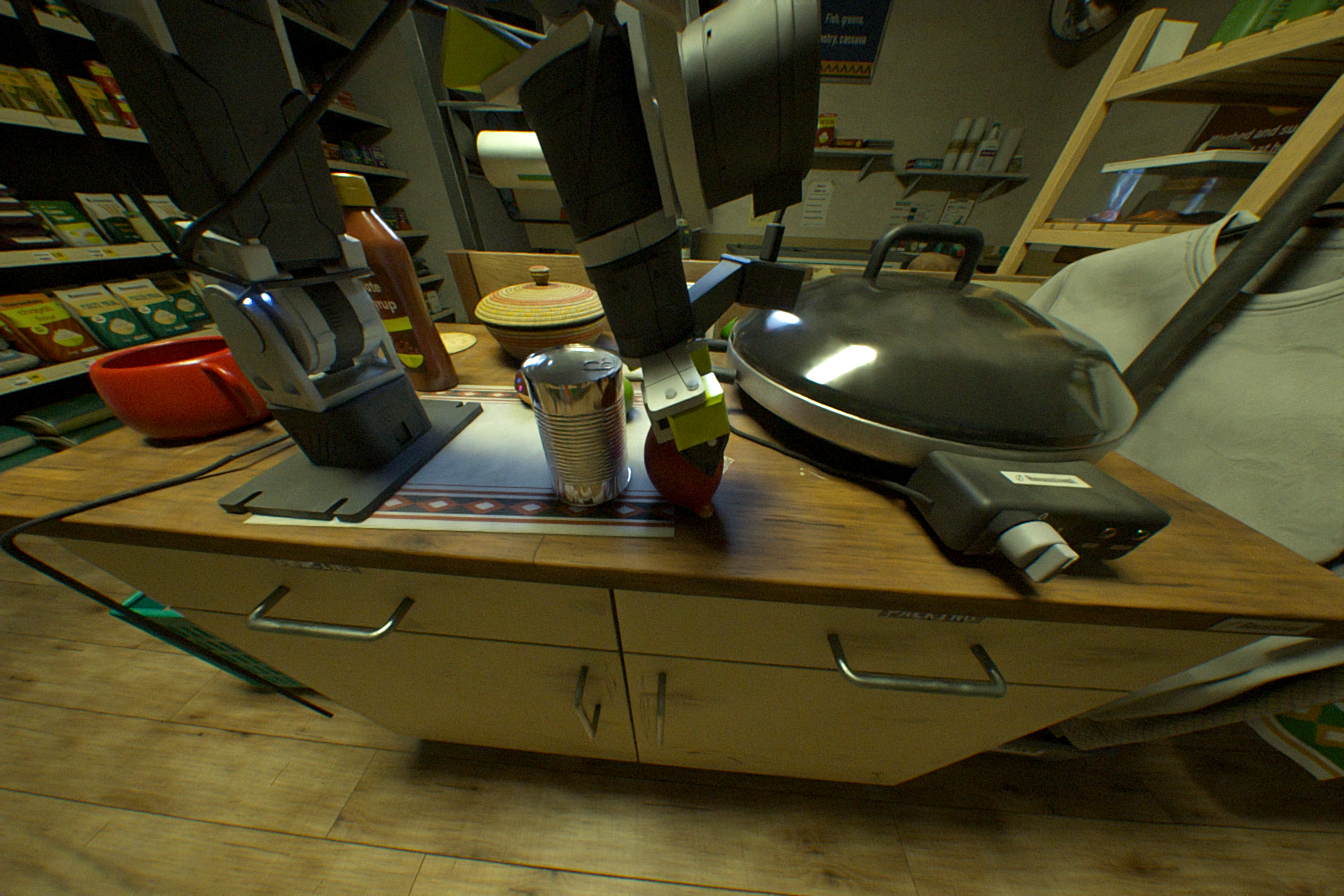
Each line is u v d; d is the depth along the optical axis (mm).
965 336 248
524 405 395
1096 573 224
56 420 1207
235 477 275
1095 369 237
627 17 101
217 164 158
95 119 1317
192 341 336
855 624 270
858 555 231
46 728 721
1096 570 226
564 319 448
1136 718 436
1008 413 222
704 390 133
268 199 179
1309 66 580
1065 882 601
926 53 2004
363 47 149
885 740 462
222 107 153
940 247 2403
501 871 595
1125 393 246
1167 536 253
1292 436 292
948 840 643
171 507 245
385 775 692
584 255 151
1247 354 321
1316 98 702
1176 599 209
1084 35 1750
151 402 282
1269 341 309
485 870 595
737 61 100
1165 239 384
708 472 215
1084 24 1722
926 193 2402
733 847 629
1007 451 226
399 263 339
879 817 666
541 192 712
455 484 277
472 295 662
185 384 291
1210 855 629
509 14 2151
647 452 241
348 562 235
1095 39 1856
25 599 955
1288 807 684
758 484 291
